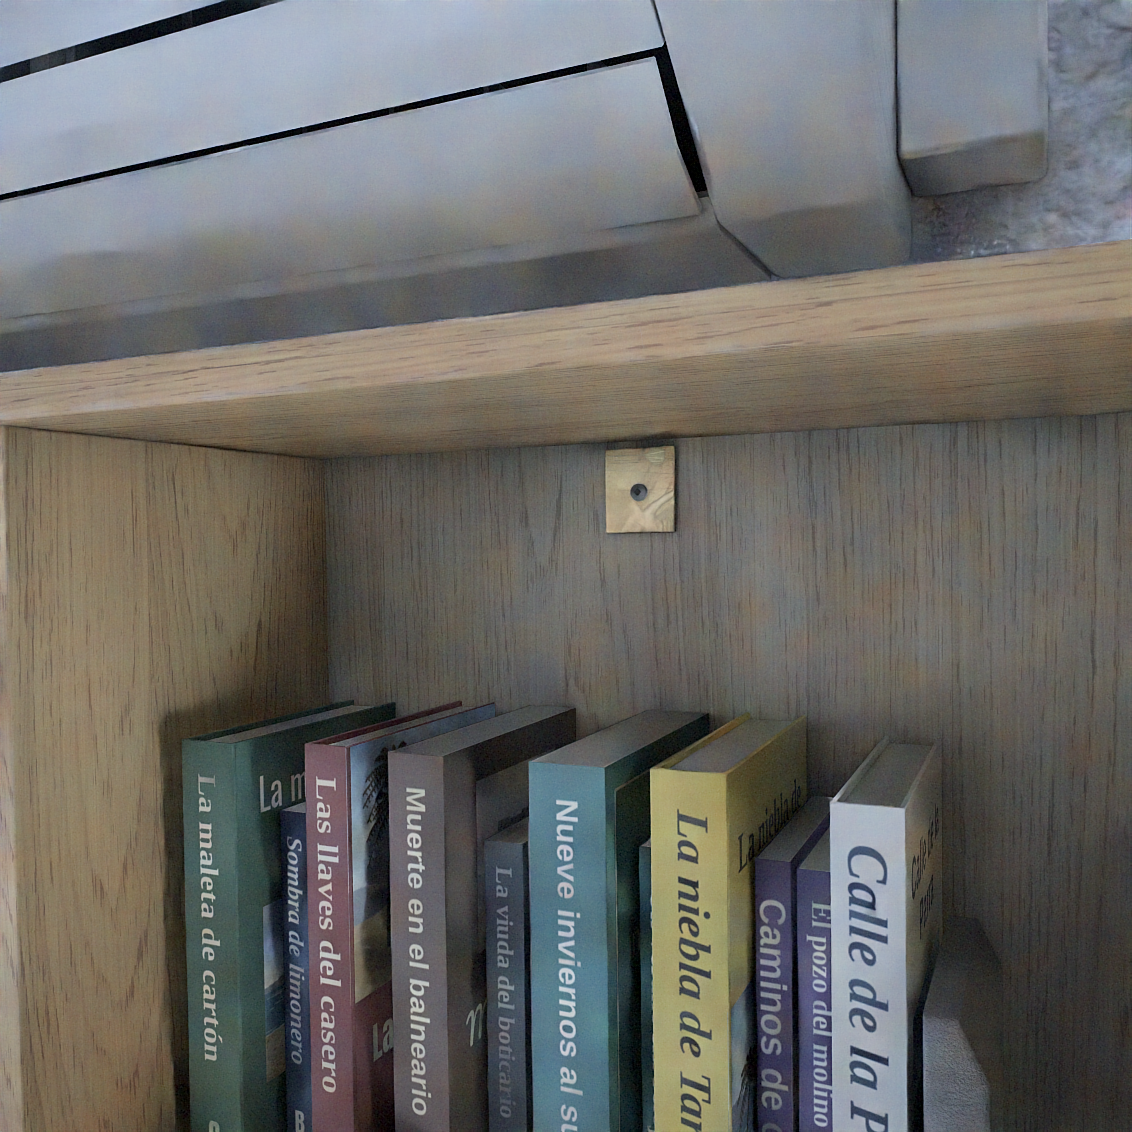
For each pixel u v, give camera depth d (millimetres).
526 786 522
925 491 503
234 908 501
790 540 531
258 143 520
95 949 494
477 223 474
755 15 369
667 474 555
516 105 419
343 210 482
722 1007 398
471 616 611
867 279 287
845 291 290
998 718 493
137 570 517
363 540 641
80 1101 486
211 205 502
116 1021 505
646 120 409
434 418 452
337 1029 477
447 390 370
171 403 397
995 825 494
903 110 453
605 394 386
